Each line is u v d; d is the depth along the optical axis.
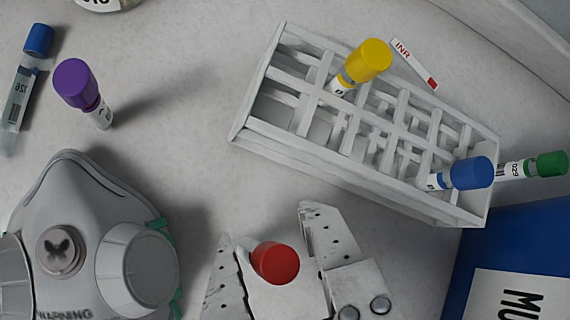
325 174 0.234
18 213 0.174
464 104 0.277
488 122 0.282
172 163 0.215
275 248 0.141
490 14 0.262
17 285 0.133
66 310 0.140
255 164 0.227
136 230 0.161
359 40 0.258
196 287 0.209
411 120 0.229
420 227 0.252
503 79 0.295
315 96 0.186
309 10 0.251
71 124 0.201
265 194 0.227
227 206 0.220
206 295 0.133
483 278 0.216
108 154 0.205
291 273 0.141
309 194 0.234
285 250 0.142
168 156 0.215
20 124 0.187
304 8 0.250
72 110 0.202
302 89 0.185
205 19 0.231
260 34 0.239
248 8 0.239
